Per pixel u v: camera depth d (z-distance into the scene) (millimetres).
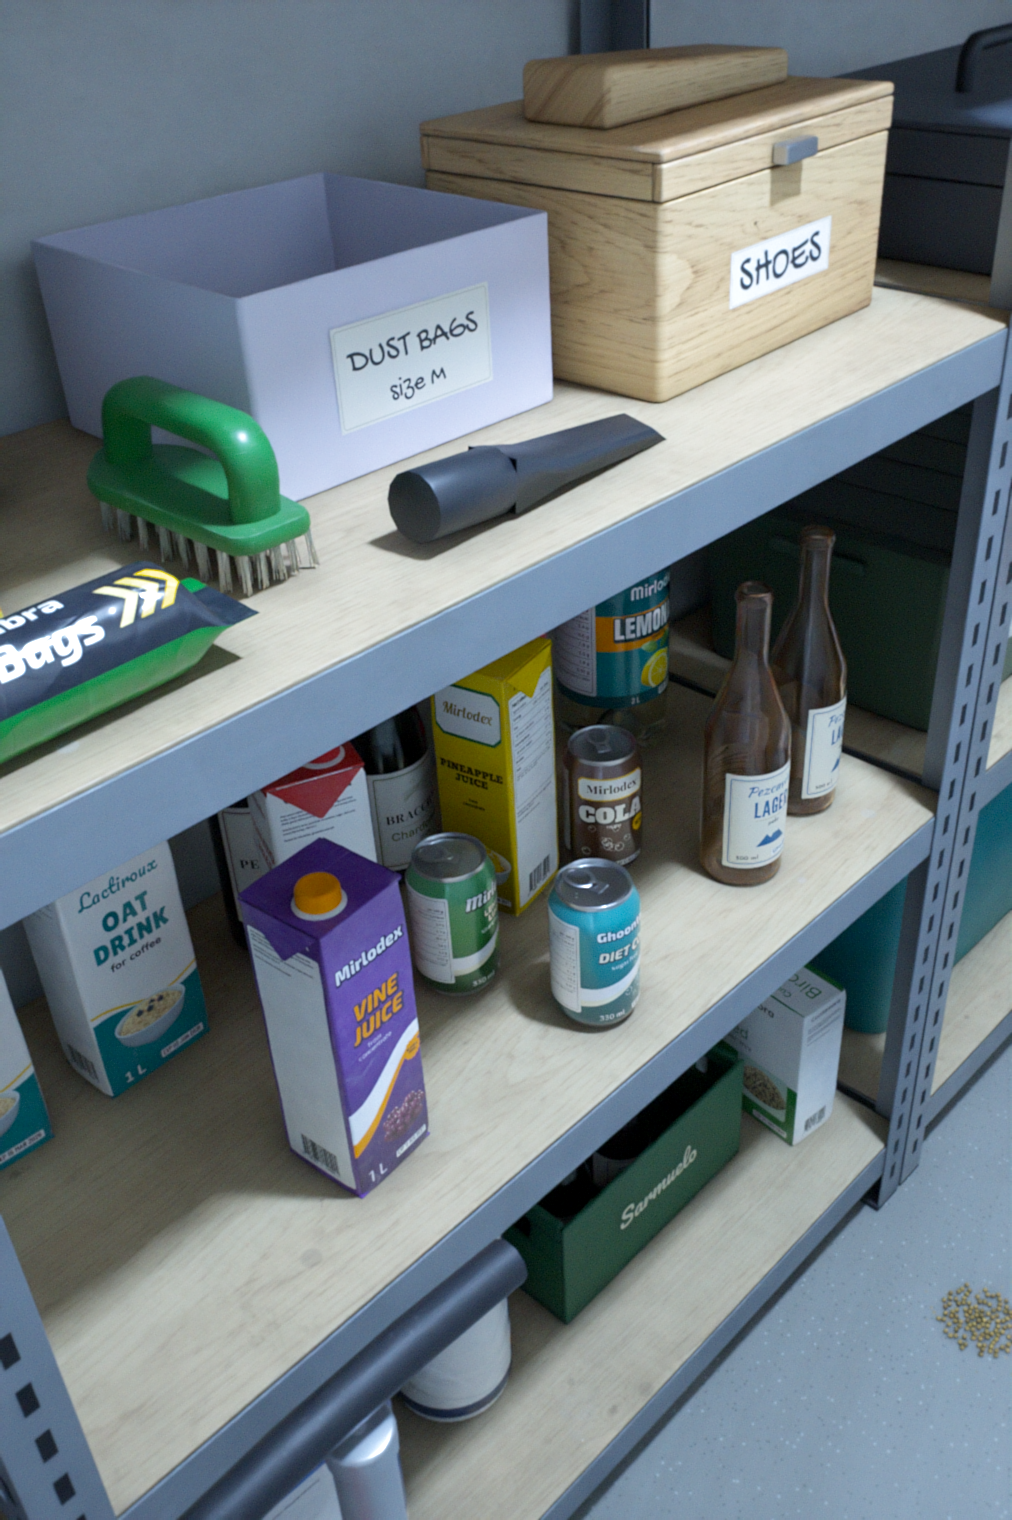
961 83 1155
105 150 892
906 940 1345
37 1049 1026
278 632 650
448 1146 932
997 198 1046
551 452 762
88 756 569
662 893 1140
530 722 1050
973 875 1582
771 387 894
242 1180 916
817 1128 1467
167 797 581
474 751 1051
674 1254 1347
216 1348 815
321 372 755
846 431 868
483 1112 955
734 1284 1317
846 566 1266
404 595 675
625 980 990
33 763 567
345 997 811
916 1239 1465
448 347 812
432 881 991
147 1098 981
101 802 557
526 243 826
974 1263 1437
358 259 971
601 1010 997
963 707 1158
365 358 772
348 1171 889
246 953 1103
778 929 1096
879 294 1052
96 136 884
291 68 966
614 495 763
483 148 882
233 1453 789
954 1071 1527
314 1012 817
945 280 1074
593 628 1221
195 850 1164
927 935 1295
